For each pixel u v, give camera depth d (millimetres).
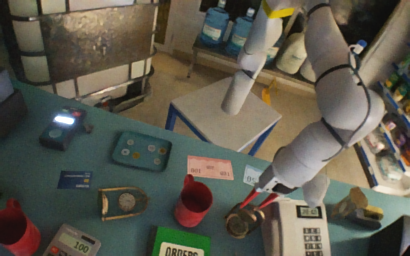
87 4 1193
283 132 2303
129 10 1378
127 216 513
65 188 538
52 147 595
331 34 358
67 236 445
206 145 765
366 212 656
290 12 525
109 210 531
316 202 355
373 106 294
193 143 757
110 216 521
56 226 468
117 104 1889
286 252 484
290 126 2407
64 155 605
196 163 699
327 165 2094
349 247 592
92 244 448
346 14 2266
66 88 1429
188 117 959
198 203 601
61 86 1391
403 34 2187
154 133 748
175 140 748
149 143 708
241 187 674
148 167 643
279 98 2774
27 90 741
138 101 2117
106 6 1284
